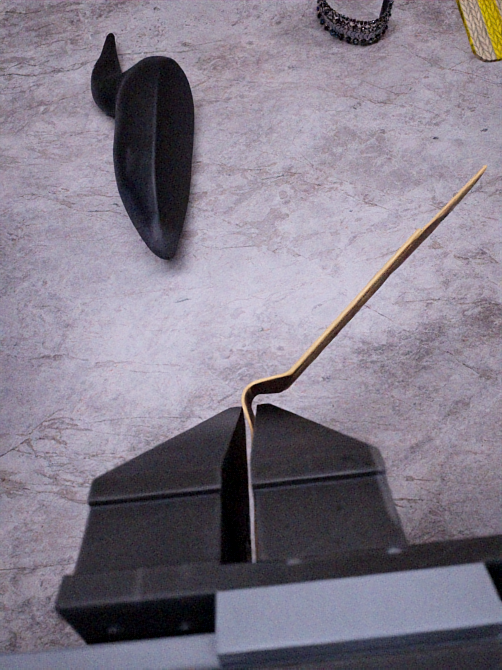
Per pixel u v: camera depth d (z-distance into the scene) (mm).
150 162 339
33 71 419
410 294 389
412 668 57
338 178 402
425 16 421
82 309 390
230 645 61
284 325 387
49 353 386
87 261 396
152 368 383
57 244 398
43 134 411
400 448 373
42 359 385
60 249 397
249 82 415
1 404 381
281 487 83
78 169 406
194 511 81
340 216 398
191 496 84
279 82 414
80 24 424
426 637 62
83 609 67
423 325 385
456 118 408
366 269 392
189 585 68
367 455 85
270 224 398
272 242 396
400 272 391
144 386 382
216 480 84
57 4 427
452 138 406
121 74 375
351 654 63
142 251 396
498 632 62
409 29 420
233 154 406
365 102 411
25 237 399
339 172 403
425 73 414
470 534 364
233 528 95
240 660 62
